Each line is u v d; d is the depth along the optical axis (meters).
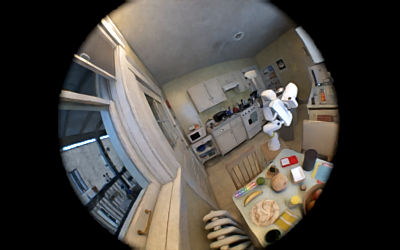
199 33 0.942
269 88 2.835
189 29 0.788
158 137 0.550
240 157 0.743
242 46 1.698
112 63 0.250
